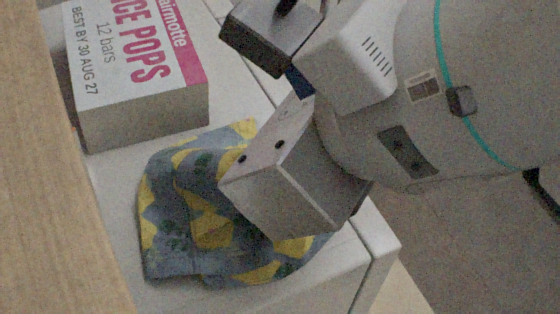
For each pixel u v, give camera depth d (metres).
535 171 0.267
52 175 0.158
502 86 0.206
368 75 0.240
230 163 0.422
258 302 0.448
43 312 0.133
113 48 0.531
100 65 0.516
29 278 0.138
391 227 1.886
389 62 0.246
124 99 0.491
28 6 0.207
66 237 0.146
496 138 0.223
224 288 0.454
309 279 0.463
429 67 0.231
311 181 0.305
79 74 0.507
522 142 0.218
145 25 0.555
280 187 0.307
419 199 1.964
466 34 0.214
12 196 0.153
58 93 0.179
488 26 0.205
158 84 0.504
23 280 0.137
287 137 0.316
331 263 0.474
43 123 0.170
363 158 0.279
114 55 0.525
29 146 0.164
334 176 0.314
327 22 0.268
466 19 0.215
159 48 0.534
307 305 0.493
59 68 0.596
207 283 0.446
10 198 0.152
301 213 0.316
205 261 0.455
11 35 0.196
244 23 0.297
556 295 1.748
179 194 0.473
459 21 0.218
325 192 0.309
